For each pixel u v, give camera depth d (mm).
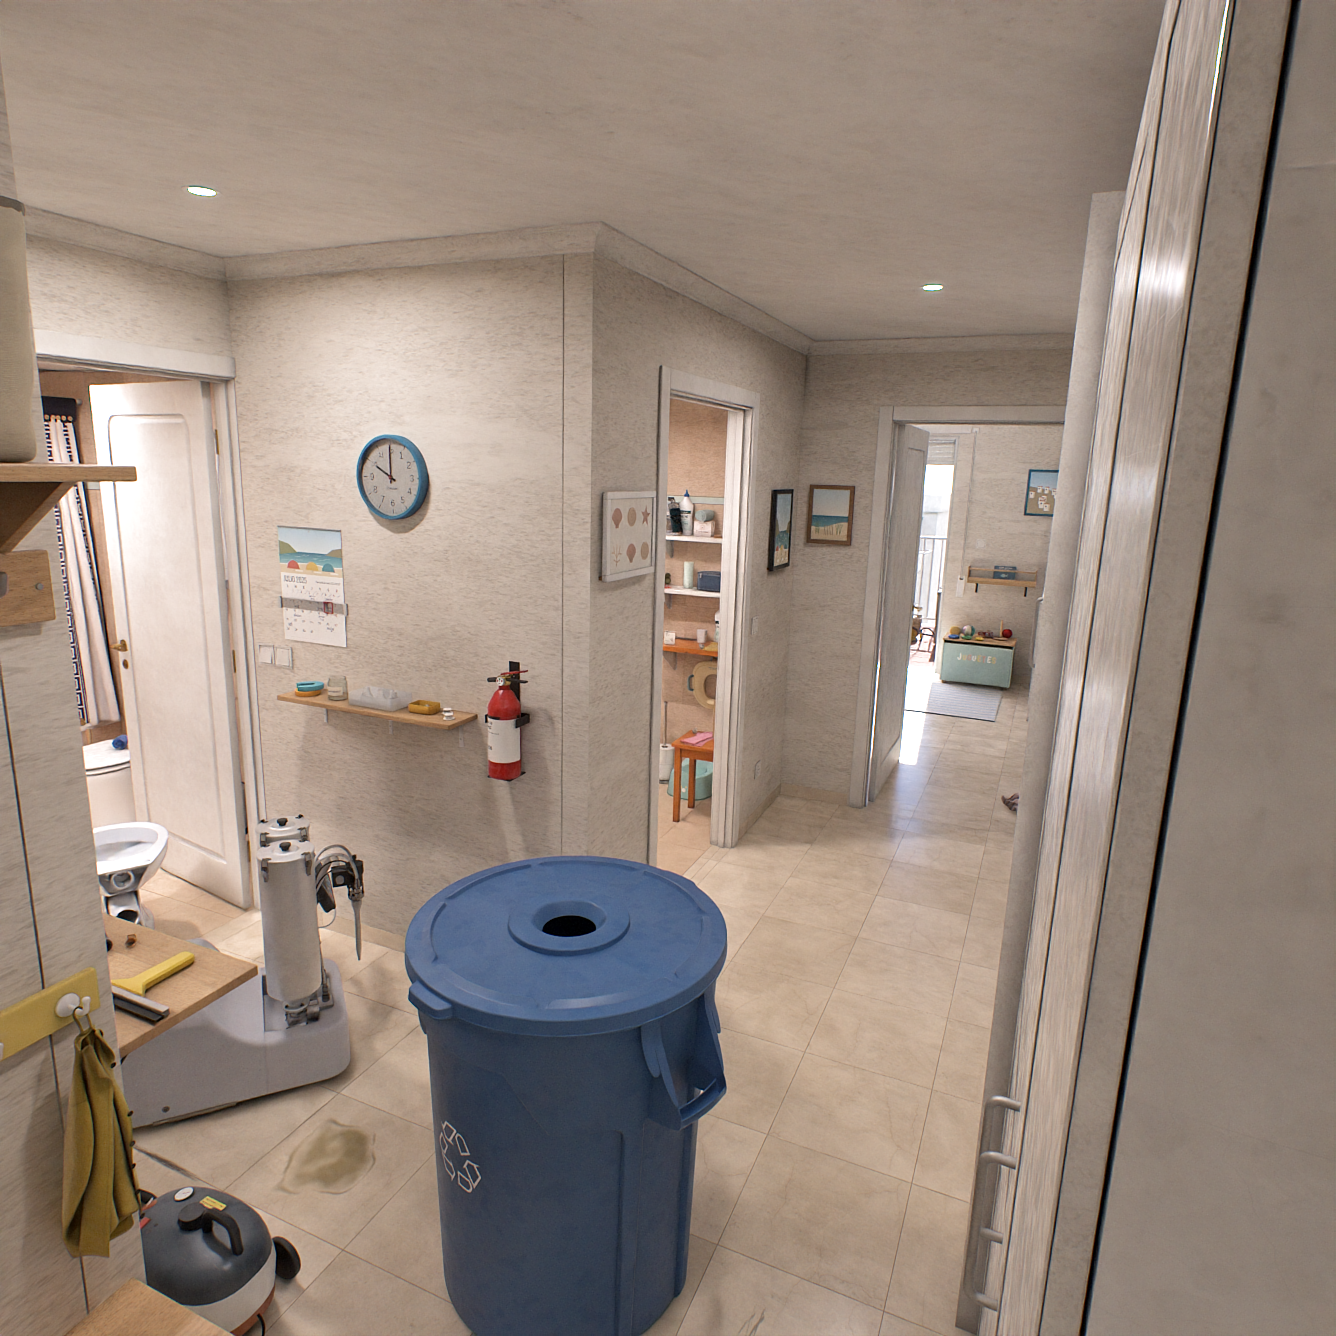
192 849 3772
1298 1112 370
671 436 4981
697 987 1720
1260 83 314
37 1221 1344
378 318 2861
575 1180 1712
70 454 4396
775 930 3590
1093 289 1470
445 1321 1916
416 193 2224
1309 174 312
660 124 1732
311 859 2536
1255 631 344
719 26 1342
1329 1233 373
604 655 2867
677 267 2918
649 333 2903
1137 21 1292
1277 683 344
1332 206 311
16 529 1143
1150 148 723
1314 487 328
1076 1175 416
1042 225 2344
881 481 4542
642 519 2950
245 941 3394
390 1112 2526
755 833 4546
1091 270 1467
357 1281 2004
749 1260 2086
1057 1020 586
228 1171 2301
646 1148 1762
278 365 3069
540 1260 1756
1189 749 361
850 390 4535
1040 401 4187
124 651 3703
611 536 2759
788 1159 2396
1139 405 531
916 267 2858
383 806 3253
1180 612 355
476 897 2023
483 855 3100
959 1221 2212
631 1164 1728
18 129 1860
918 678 8132
